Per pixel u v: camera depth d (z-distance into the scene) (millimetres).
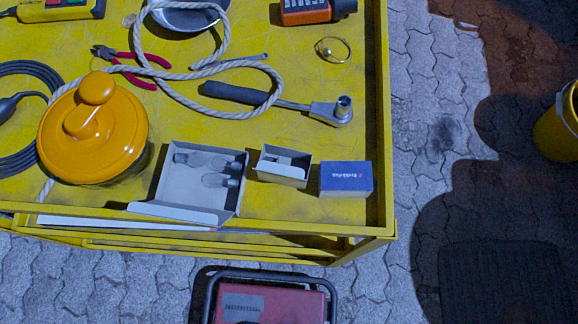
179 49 648
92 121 463
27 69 628
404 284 1254
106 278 1254
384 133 565
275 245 851
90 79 448
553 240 1306
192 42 654
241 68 636
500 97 1497
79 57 642
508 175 1386
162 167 576
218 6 625
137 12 675
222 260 1276
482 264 1271
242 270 1265
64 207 522
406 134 1439
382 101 588
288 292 1137
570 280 1261
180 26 652
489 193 1363
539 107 1484
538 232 1316
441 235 1310
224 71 634
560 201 1355
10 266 1260
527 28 1616
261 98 591
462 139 1434
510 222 1328
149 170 574
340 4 624
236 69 636
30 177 569
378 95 618
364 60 644
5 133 593
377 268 1271
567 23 1629
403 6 1647
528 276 1257
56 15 648
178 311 1219
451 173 1388
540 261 1275
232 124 601
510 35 1601
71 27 663
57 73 625
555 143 1317
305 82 628
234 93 595
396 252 1289
